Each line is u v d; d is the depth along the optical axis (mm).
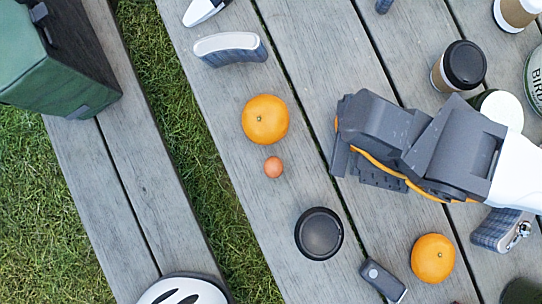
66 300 1432
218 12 708
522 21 646
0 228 1439
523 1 610
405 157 456
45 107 796
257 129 660
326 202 700
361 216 700
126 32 1453
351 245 699
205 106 704
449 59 597
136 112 1005
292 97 705
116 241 998
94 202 1001
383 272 657
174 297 889
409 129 458
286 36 707
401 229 699
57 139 1004
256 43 590
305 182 701
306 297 697
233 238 1430
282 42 706
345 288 697
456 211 699
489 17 707
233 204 1439
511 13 648
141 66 1450
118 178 1007
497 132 405
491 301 695
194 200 1438
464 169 412
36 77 667
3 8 647
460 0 707
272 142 672
